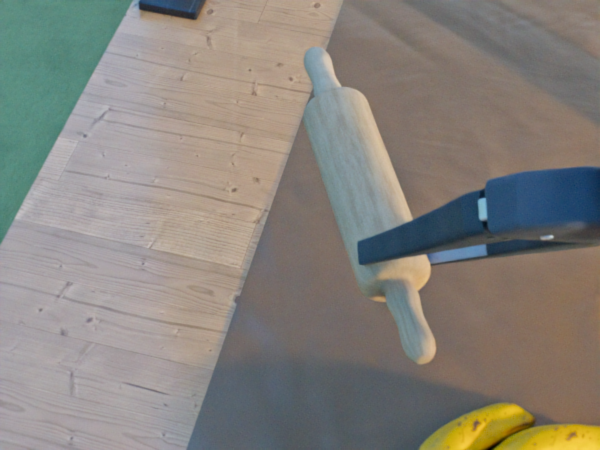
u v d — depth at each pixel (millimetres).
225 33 1141
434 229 570
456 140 1059
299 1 1181
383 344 906
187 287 933
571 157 1054
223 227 977
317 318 919
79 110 1060
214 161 1026
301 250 964
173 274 941
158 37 1132
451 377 889
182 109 1068
